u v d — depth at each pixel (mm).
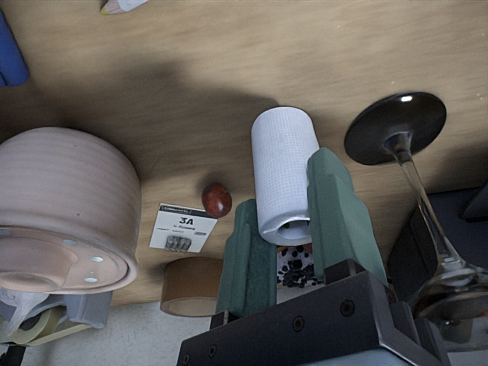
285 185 159
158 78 174
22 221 144
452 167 255
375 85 185
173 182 254
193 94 184
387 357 71
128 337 525
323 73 177
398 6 148
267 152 178
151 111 193
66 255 177
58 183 164
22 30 149
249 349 103
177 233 324
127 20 148
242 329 111
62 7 142
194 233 326
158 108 191
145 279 436
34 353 541
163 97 185
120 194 191
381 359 71
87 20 147
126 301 517
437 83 186
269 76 177
